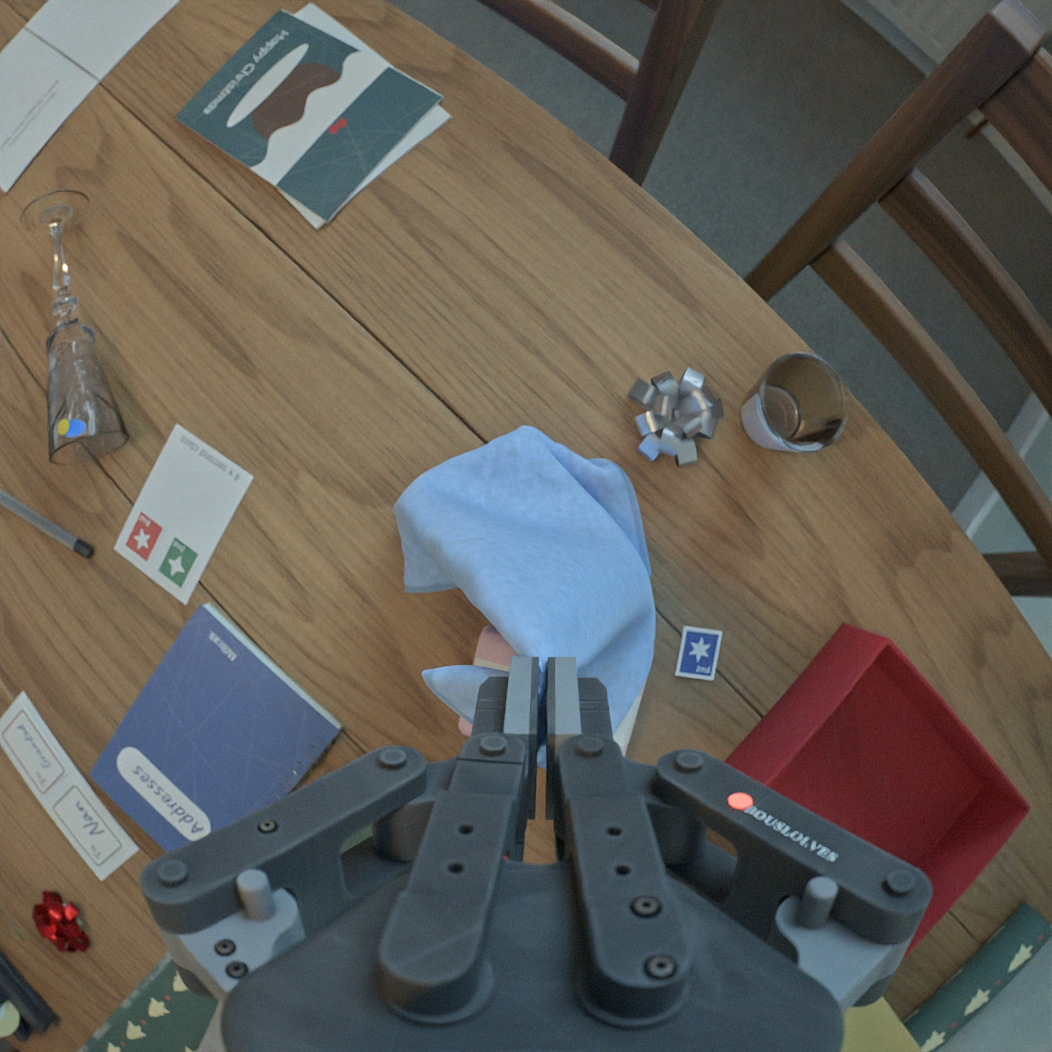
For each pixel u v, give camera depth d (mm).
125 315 406
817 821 110
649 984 73
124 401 407
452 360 399
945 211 372
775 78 1120
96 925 414
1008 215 1106
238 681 394
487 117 396
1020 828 391
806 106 1119
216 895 97
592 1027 76
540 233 396
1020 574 569
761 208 1127
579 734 141
